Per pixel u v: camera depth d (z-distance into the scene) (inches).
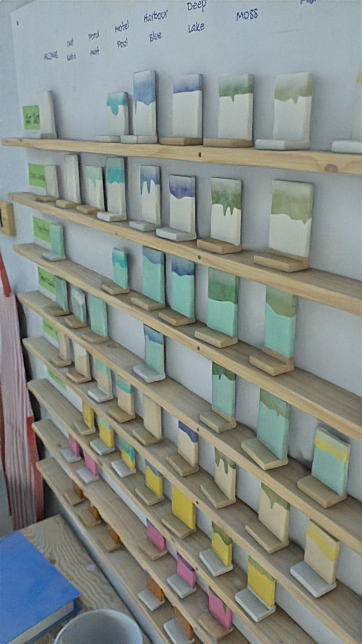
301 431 25.39
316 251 22.54
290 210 22.35
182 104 27.02
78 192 39.32
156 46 29.18
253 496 29.58
